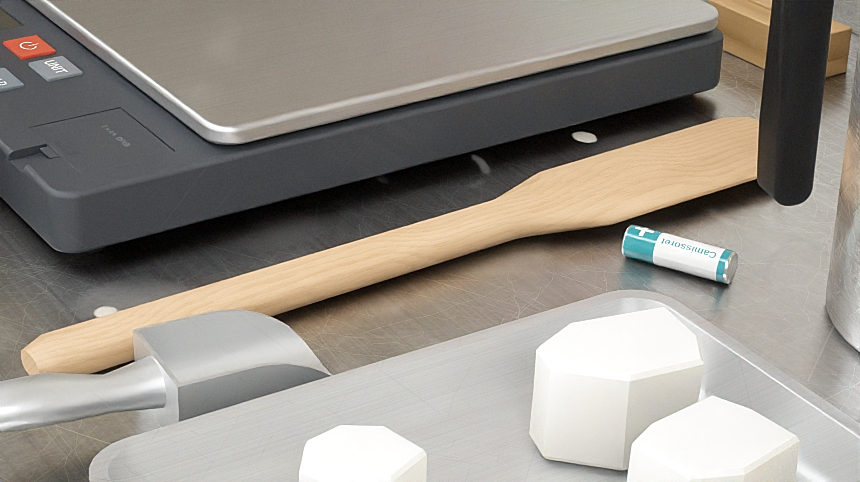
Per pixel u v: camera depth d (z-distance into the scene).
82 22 0.962
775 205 0.903
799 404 0.707
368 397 0.715
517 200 0.868
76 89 0.917
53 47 0.963
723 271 0.826
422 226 0.842
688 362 0.690
